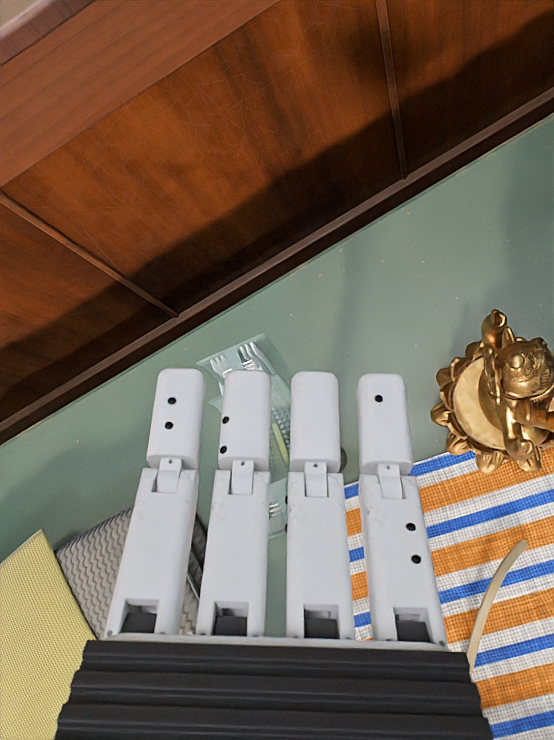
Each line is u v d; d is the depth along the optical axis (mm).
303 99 445
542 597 332
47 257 469
